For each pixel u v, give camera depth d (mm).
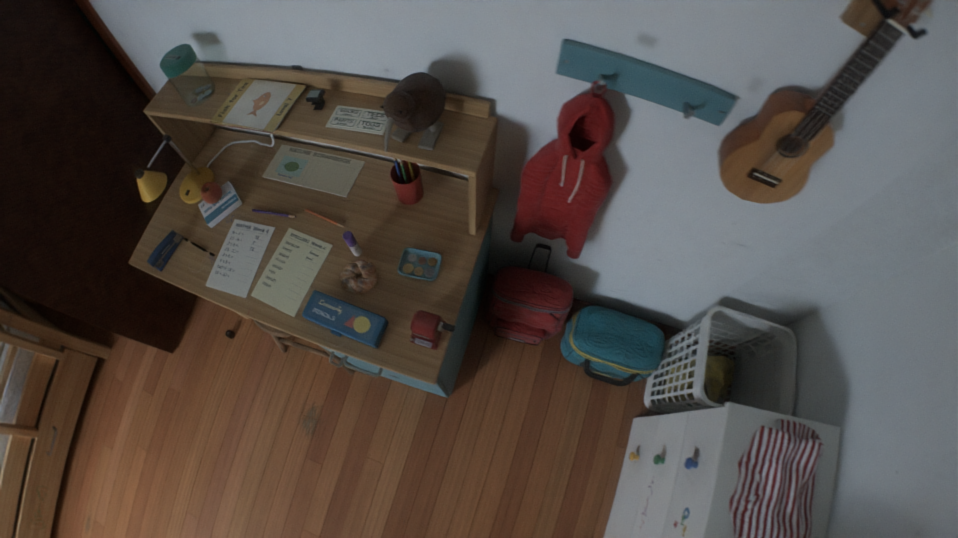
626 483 1325
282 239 991
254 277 951
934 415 547
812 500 766
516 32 618
